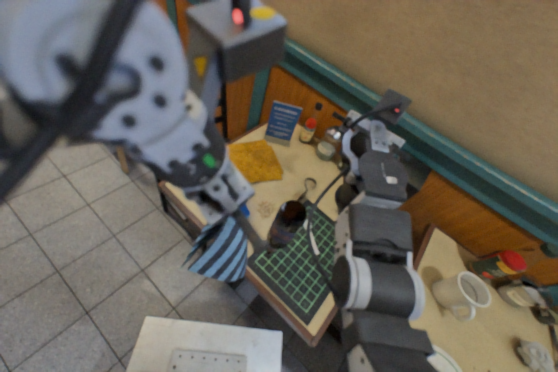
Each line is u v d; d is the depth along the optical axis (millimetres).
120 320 1088
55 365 968
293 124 839
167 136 112
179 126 112
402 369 190
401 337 222
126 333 1066
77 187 1395
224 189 169
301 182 813
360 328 223
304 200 772
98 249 1233
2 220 1218
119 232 1303
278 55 137
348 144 337
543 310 700
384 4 640
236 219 176
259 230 678
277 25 123
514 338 663
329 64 814
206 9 128
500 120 616
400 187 289
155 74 88
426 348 219
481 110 629
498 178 653
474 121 650
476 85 609
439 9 579
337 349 1214
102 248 1240
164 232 1357
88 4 67
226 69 123
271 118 830
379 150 319
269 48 130
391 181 292
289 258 646
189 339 722
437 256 761
